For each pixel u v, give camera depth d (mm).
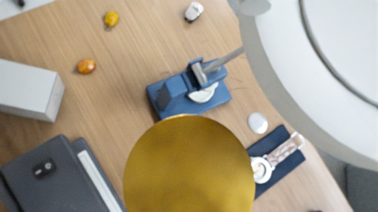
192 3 538
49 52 482
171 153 212
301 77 160
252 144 519
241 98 534
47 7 498
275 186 512
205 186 212
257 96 541
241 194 216
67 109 469
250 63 175
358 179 1455
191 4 537
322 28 166
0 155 436
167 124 216
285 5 168
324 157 1548
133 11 528
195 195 209
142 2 535
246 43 174
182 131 218
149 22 529
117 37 511
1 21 478
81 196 354
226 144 222
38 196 345
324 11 169
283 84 158
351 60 165
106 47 504
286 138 528
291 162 521
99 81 489
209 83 395
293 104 159
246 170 221
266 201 503
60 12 500
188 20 541
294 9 168
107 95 487
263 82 170
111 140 473
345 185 1538
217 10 563
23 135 448
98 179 446
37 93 402
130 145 477
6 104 391
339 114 160
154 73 511
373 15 175
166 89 402
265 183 503
